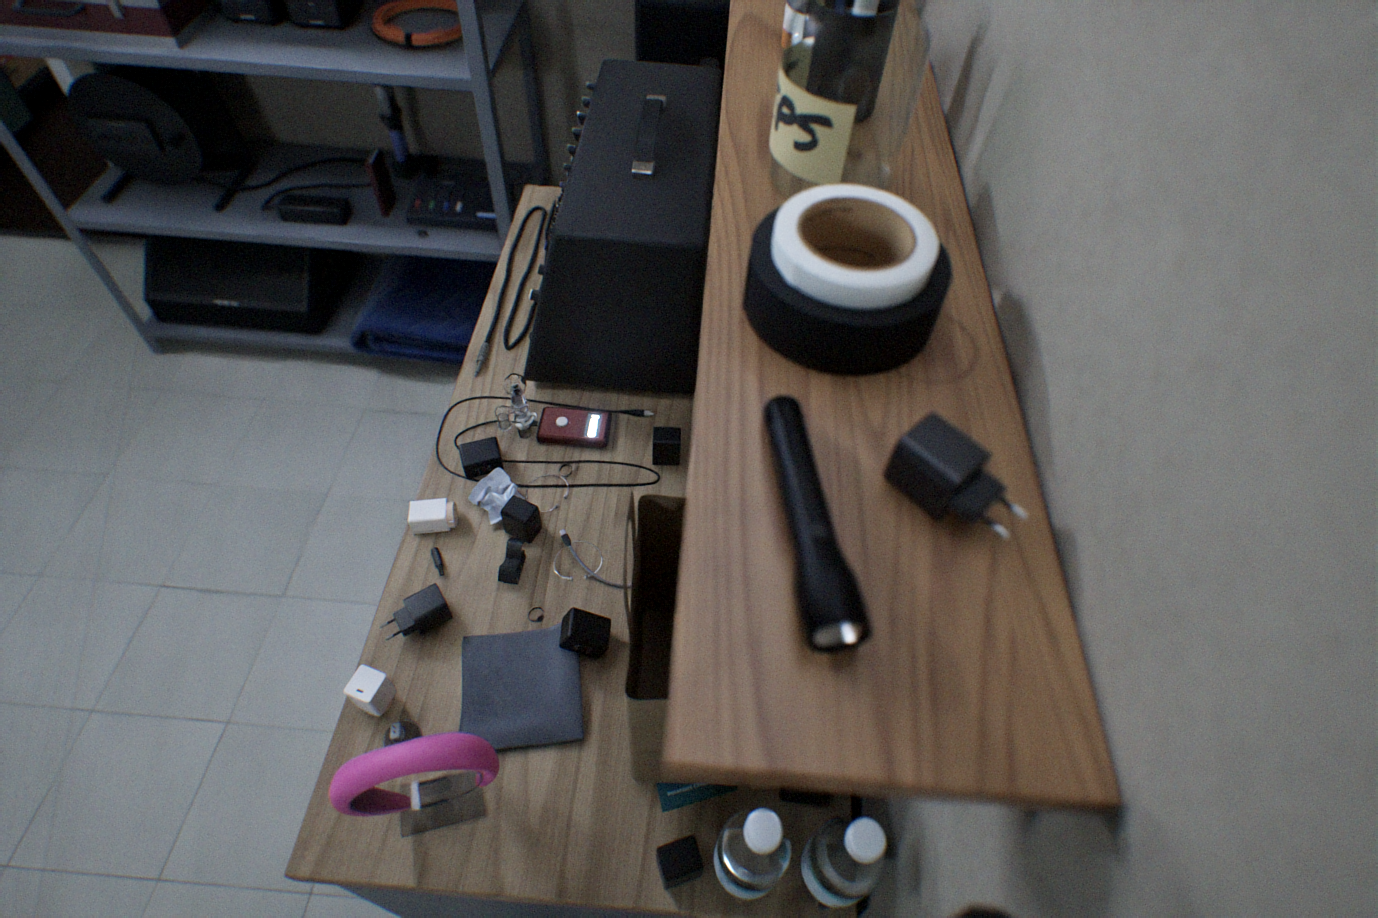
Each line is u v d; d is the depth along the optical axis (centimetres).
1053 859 42.5
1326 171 27.4
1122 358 39.7
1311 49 28.5
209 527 200.5
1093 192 44.2
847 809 83.5
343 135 222.4
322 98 213.9
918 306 50.1
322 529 201.6
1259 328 30.0
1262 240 30.3
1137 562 36.9
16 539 196.0
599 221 97.5
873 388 51.9
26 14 155.7
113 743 166.7
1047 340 48.6
